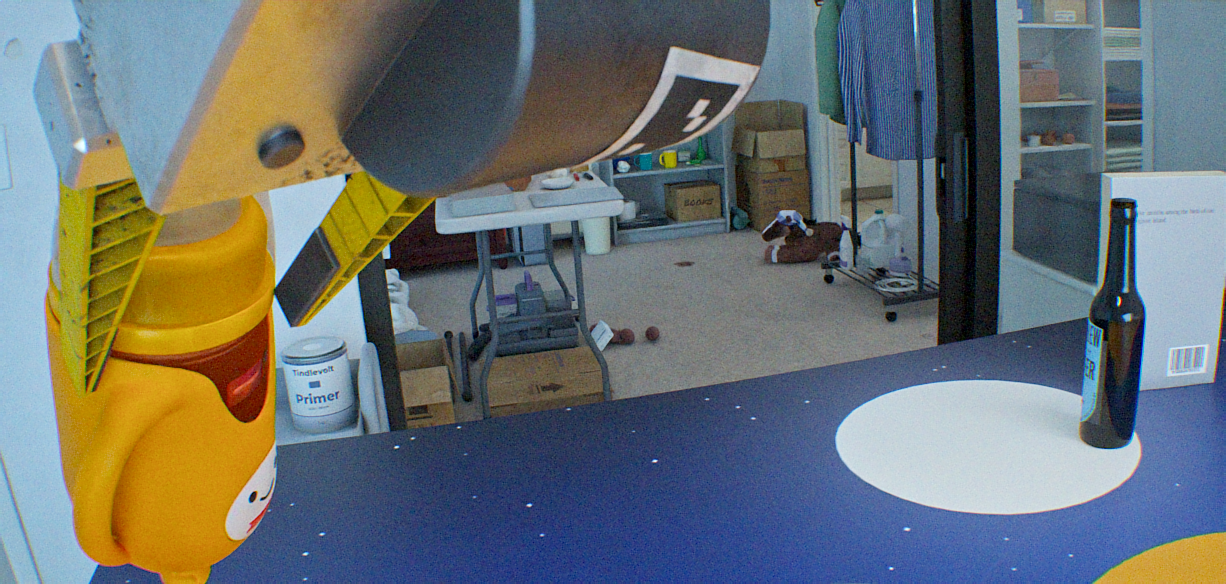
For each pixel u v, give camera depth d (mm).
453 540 768
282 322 1591
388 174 120
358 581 709
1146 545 646
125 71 109
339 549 758
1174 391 911
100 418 204
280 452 954
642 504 810
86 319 169
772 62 6166
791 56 5994
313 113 114
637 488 840
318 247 232
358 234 223
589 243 5675
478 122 108
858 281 4385
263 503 259
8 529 1548
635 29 114
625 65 115
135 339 208
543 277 5266
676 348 3996
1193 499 696
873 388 1014
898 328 4013
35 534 1575
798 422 948
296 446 968
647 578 696
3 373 1497
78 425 217
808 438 910
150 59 104
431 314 4729
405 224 227
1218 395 884
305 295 241
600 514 798
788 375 1074
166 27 100
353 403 1507
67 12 1388
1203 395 890
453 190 114
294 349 1480
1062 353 1055
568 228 5796
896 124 3995
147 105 106
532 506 820
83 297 160
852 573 675
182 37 97
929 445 867
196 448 227
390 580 710
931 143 4024
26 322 1489
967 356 1079
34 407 1524
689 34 123
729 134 6221
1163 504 699
